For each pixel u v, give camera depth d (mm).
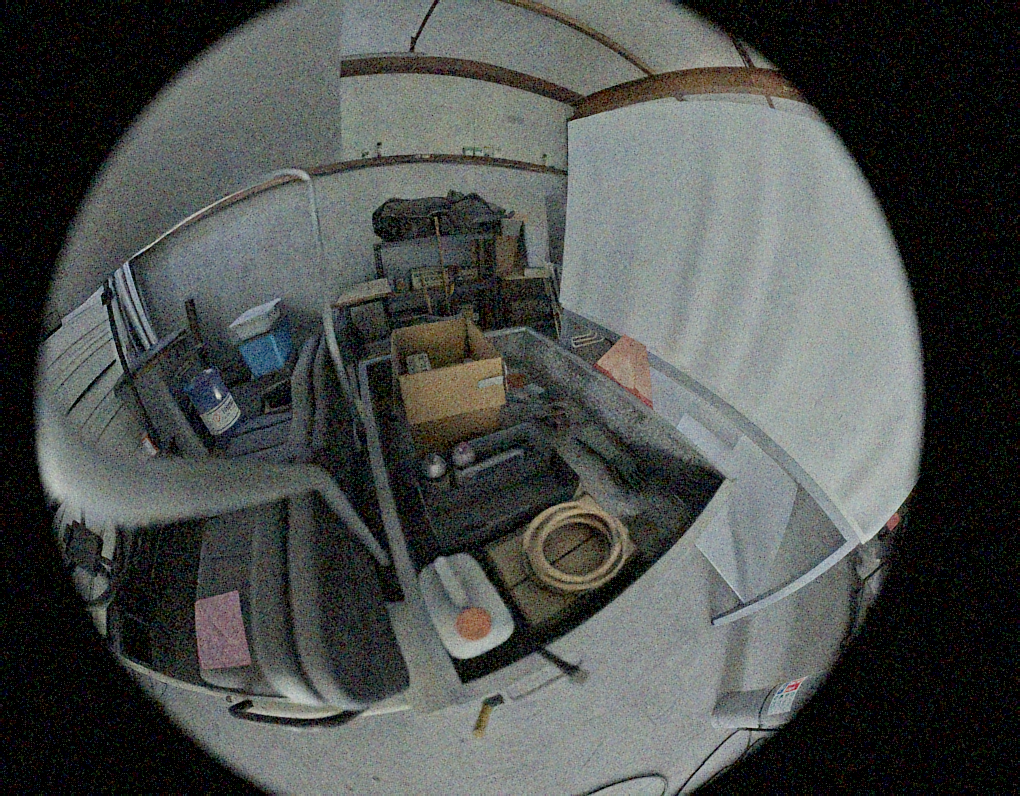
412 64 1123
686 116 297
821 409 281
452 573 346
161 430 1100
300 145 317
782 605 453
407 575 383
